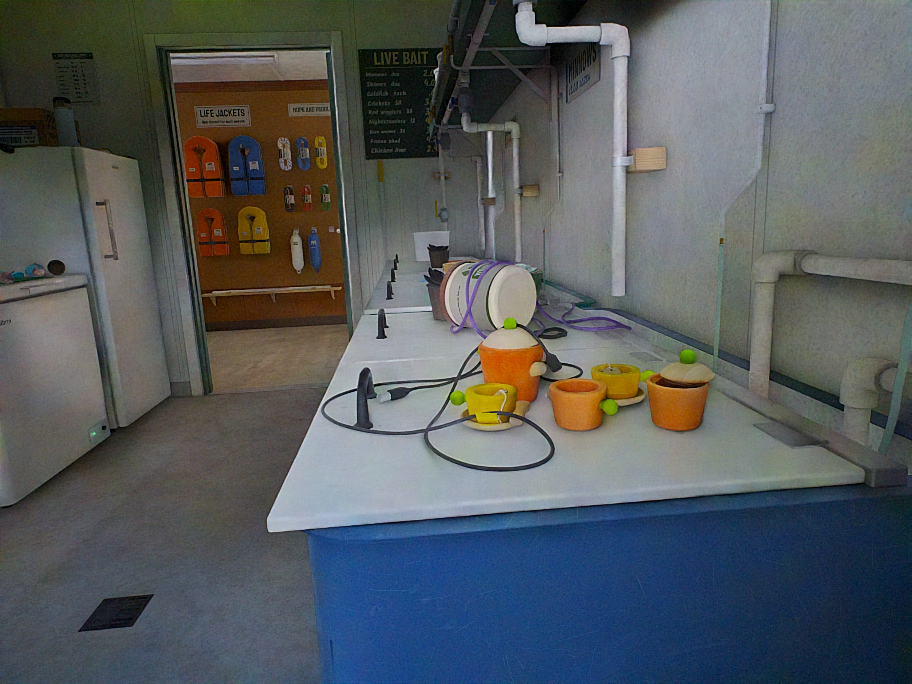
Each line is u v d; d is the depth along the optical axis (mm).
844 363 678
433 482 474
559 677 470
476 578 446
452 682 462
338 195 3714
